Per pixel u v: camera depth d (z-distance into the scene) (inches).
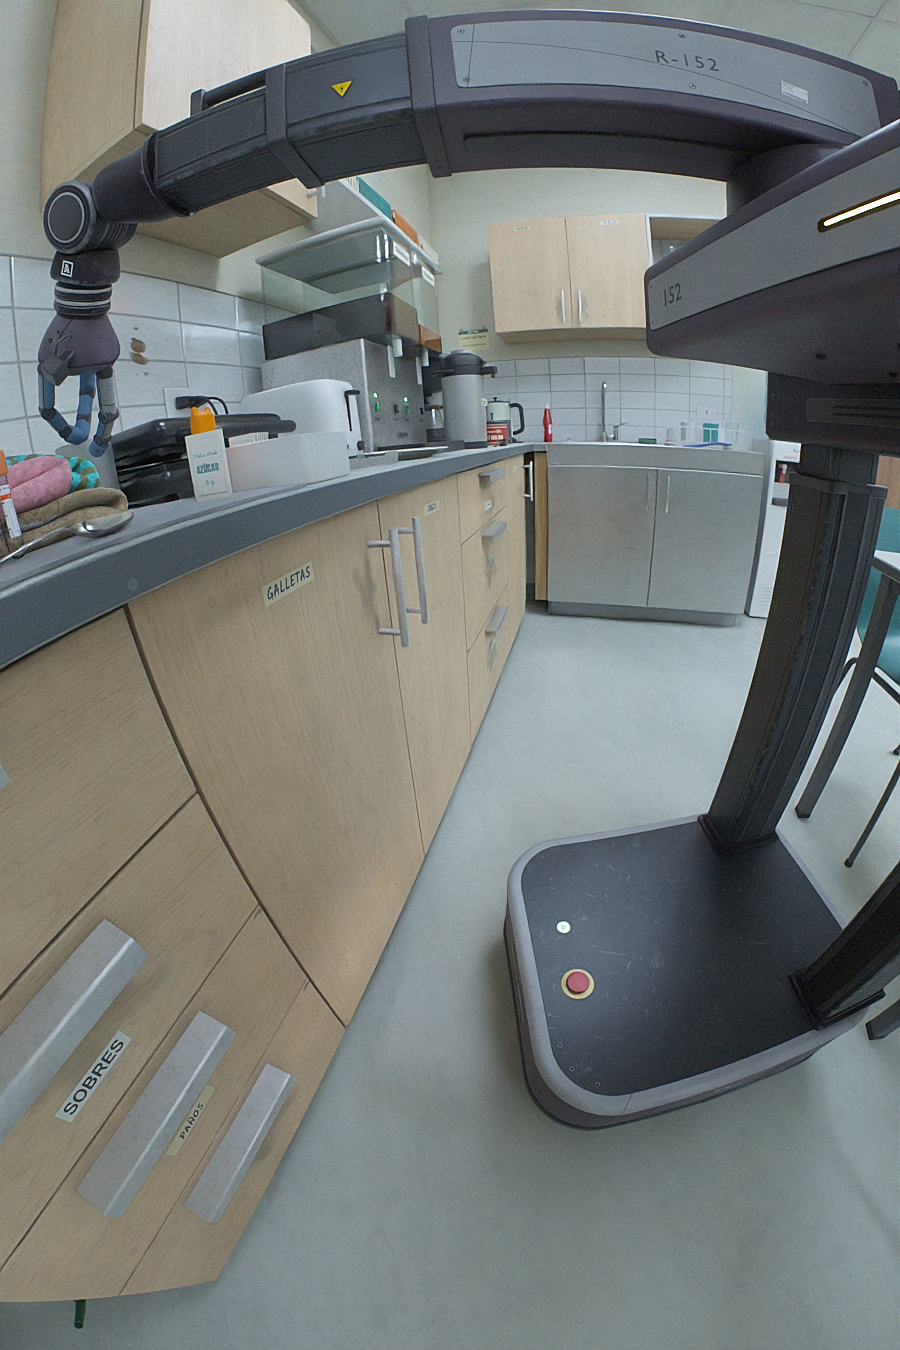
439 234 80.82
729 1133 15.48
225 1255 8.89
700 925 22.25
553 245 67.07
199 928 12.39
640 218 59.52
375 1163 16.99
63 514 11.77
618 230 62.01
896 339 6.19
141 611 10.59
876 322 5.66
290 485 16.54
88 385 15.17
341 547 20.47
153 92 11.70
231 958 13.74
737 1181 12.53
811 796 36.78
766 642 22.66
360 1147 17.93
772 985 17.50
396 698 28.14
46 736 7.99
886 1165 9.23
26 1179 4.07
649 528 77.22
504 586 61.90
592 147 7.92
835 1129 12.94
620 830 30.48
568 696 65.13
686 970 19.83
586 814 44.26
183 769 12.22
